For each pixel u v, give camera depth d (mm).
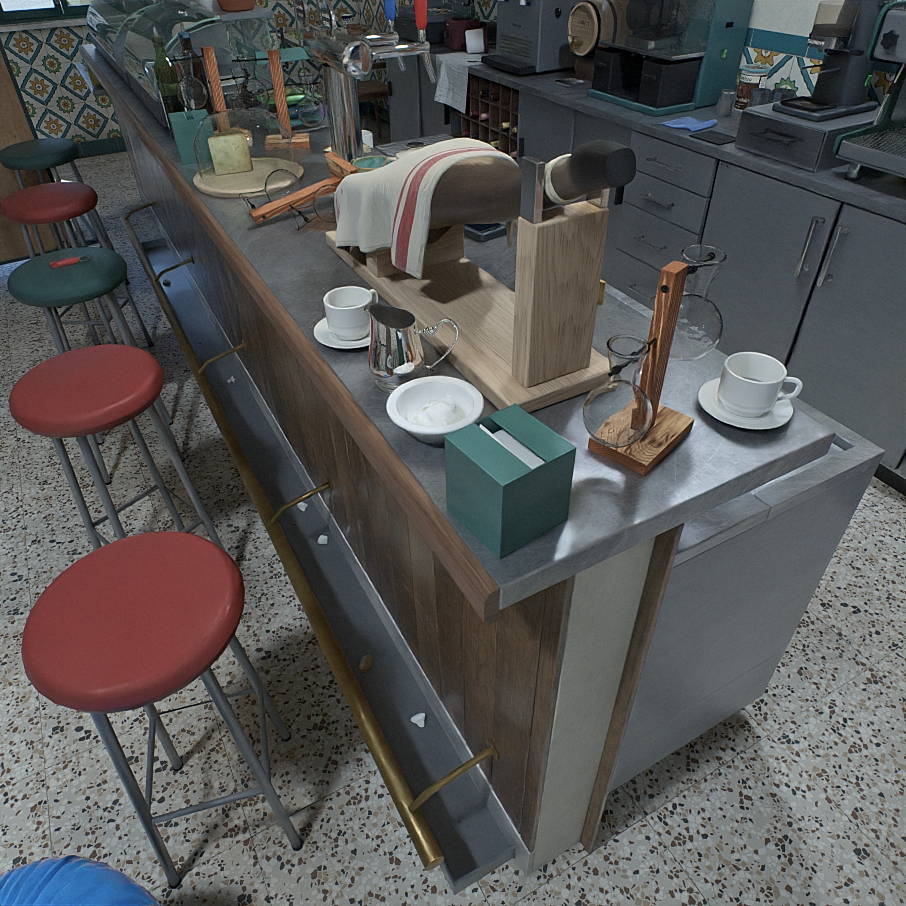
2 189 3428
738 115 2785
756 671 1522
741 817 1542
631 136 2859
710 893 1427
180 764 1643
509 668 1128
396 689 1793
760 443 889
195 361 2665
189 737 1715
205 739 1710
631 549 869
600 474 849
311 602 1747
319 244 1422
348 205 1172
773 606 1332
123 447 2626
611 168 681
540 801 1239
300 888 1450
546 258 833
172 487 2443
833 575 2073
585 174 706
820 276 2205
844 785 1592
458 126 4118
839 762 1633
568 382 958
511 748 1262
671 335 801
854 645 1882
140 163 3994
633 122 2765
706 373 1019
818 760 1638
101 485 1659
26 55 5044
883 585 2040
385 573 1733
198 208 1617
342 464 1761
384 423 939
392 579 1684
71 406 1535
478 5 4420
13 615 2019
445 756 1651
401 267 1077
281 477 2454
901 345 2096
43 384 1605
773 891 1427
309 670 1856
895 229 2001
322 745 1692
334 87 1676
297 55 2017
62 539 2255
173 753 1596
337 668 1599
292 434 2312
